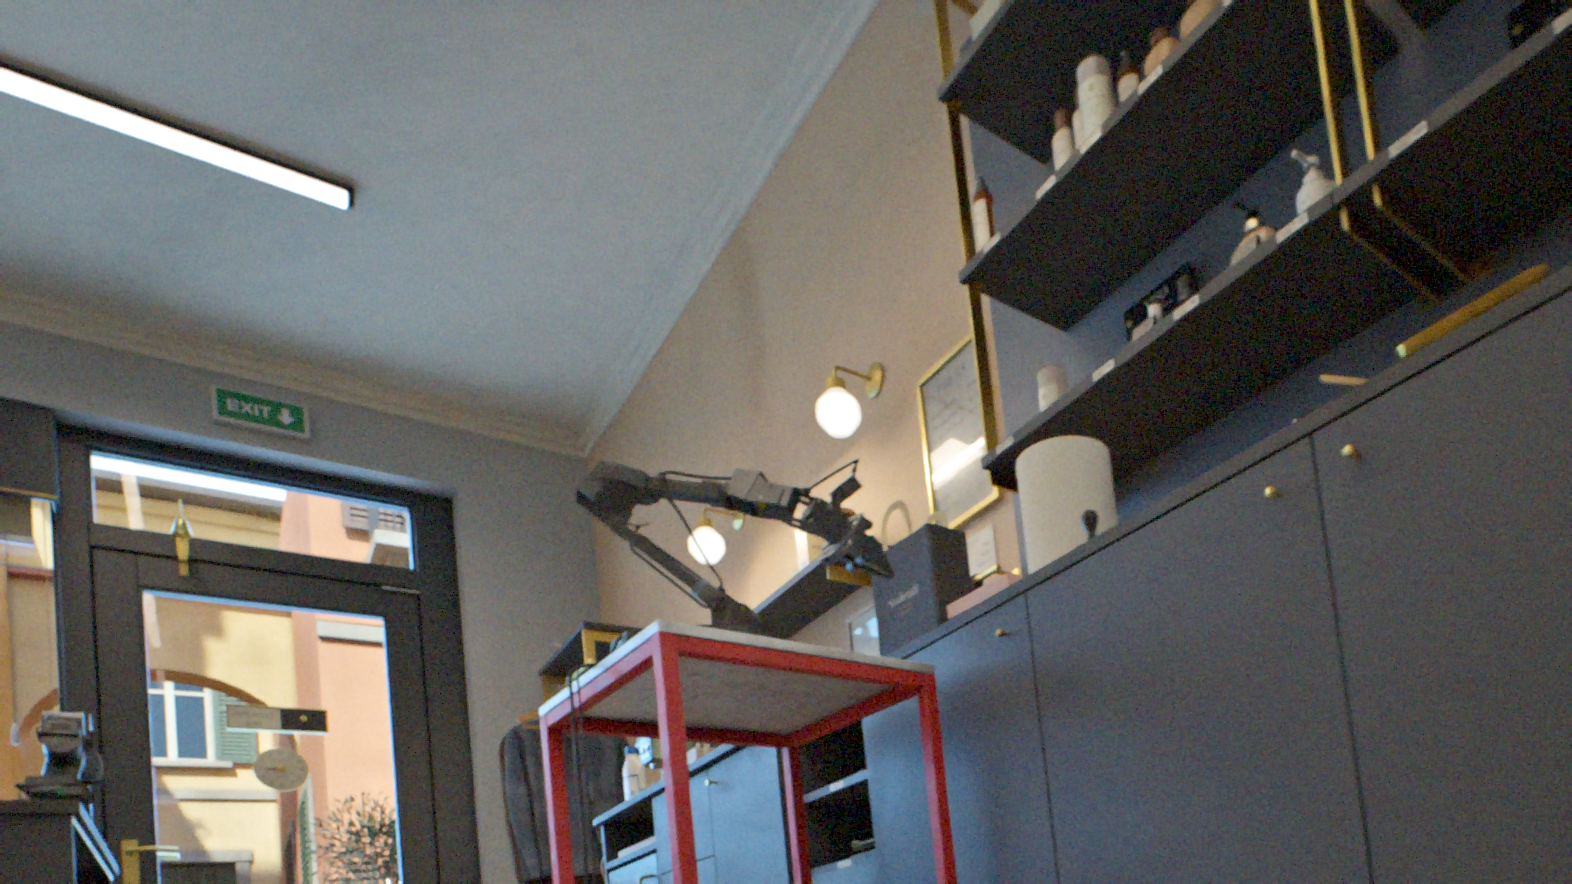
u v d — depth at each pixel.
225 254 3.206
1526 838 0.917
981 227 1.815
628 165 3.037
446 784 4.085
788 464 3.024
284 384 3.772
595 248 3.360
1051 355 2.059
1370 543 1.027
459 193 3.070
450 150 2.913
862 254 2.645
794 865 1.862
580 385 4.104
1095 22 1.740
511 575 4.248
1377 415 1.014
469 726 4.170
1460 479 0.951
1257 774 1.150
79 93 2.599
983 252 1.778
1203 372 1.578
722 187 3.135
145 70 2.572
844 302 2.728
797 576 2.623
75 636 3.389
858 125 2.631
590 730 1.599
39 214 2.974
